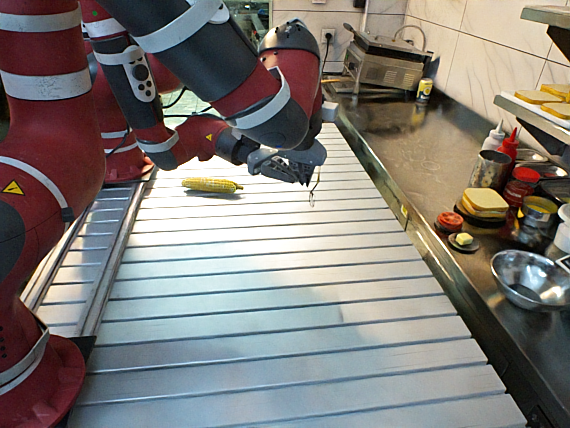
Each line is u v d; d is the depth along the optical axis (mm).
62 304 802
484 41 1633
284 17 2322
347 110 1850
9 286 424
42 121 490
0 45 445
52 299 801
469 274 891
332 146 1514
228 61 377
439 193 1205
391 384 664
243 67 387
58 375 589
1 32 435
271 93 420
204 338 744
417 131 1648
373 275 897
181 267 899
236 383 657
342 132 2068
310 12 2326
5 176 412
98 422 591
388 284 873
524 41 1407
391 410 624
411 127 1686
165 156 838
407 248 986
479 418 616
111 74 718
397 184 1246
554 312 797
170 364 683
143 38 355
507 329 757
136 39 364
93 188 543
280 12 2303
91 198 549
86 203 531
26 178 426
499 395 650
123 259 916
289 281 872
